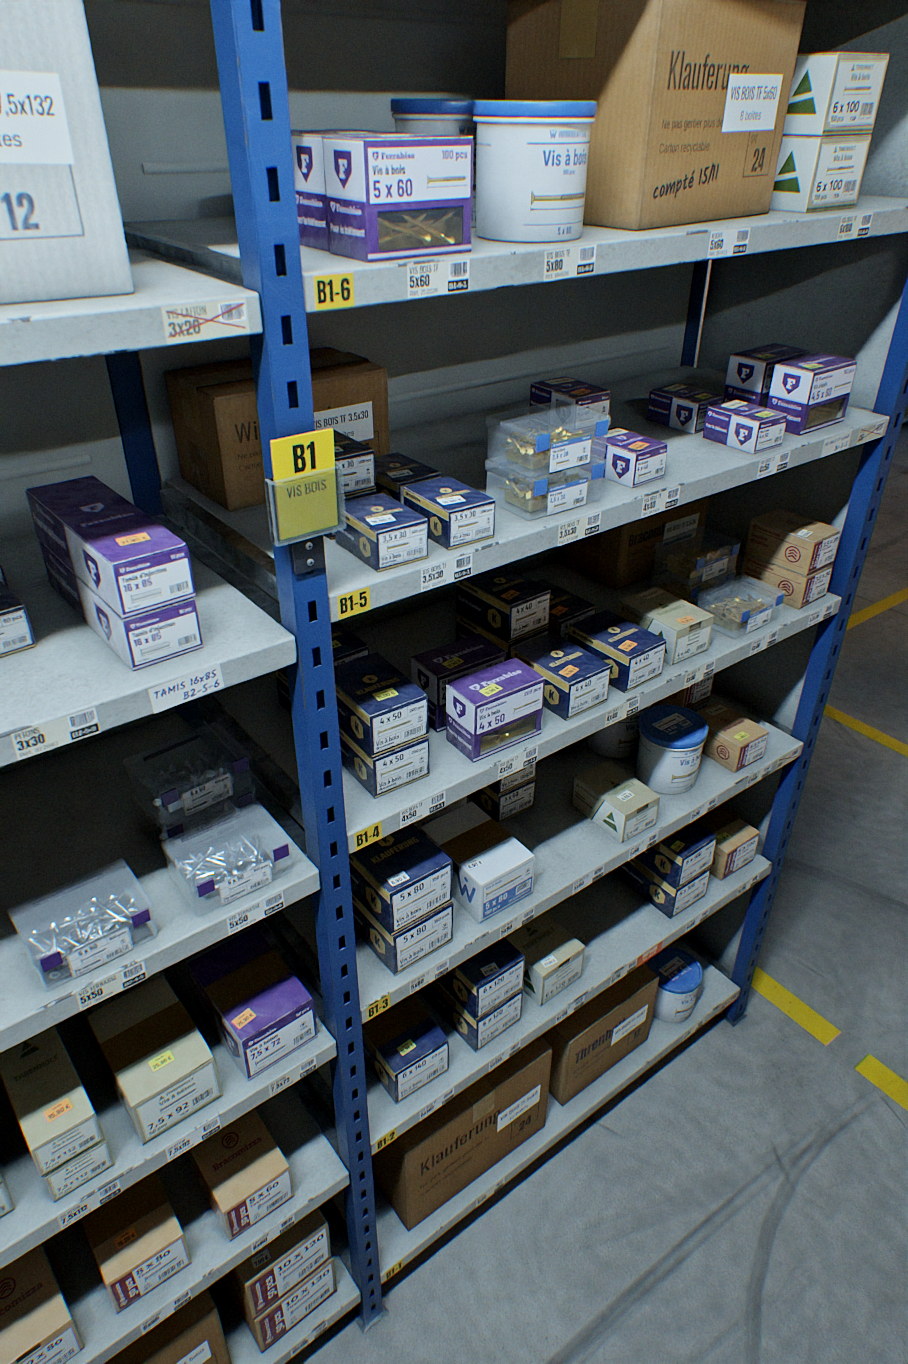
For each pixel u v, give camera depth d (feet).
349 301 2.433
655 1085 6.467
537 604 4.149
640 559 5.043
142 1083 3.410
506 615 4.077
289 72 3.344
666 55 2.859
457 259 2.584
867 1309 5.310
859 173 3.664
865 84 3.465
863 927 7.718
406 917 3.878
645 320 5.001
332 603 2.835
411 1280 5.404
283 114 2.127
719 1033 6.830
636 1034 6.156
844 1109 6.335
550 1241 5.590
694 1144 6.110
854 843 8.587
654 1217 5.715
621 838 4.726
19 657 2.682
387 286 2.484
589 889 5.812
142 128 3.133
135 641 2.580
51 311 2.045
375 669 3.573
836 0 4.181
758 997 7.106
